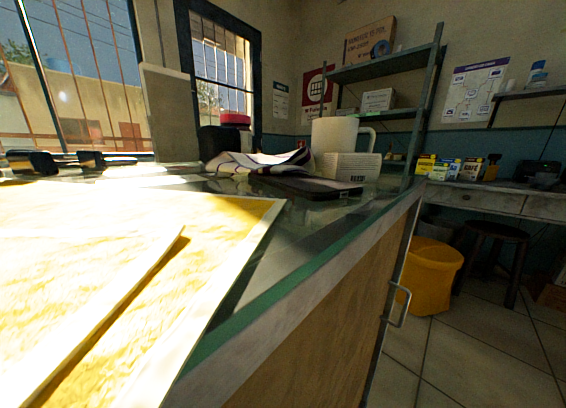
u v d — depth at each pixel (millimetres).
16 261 68
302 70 2424
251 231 100
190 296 56
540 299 1260
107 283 58
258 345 65
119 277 61
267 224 109
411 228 359
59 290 55
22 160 243
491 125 1431
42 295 53
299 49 2392
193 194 174
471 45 1418
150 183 229
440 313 1189
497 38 1330
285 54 2256
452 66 1508
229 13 1697
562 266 1194
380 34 1635
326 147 315
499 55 1340
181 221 111
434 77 1585
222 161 298
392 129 1879
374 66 1605
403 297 1216
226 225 107
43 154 259
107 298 53
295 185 187
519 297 1329
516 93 1185
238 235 95
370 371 493
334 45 2092
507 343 1011
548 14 1179
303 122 2571
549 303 1238
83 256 72
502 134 1405
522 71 1288
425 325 1107
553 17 1170
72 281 59
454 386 823
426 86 1346
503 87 1282
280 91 2325
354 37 1776
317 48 2230
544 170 1146
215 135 404
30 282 58
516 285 1194
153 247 79
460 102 1516
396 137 1870
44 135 1196
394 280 401
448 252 1140
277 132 2450
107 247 79
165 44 1418
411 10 1605
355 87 2033
